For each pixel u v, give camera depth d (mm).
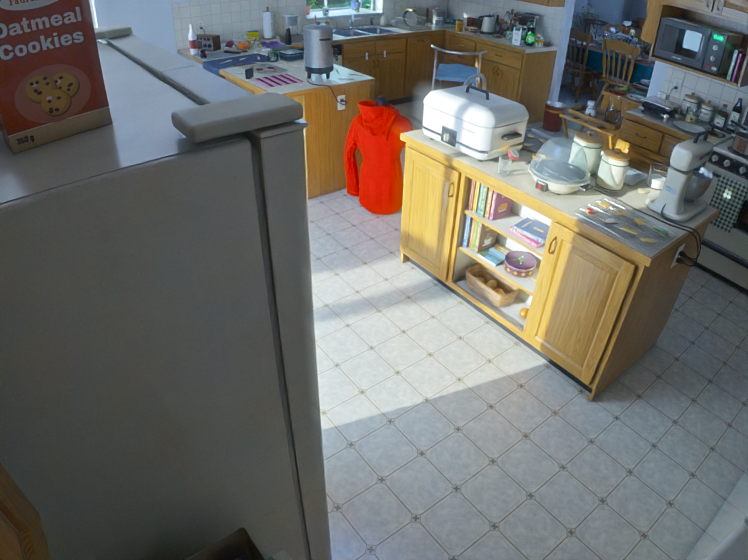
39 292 498
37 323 512
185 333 647
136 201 522
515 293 2910
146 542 797
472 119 2510
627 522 1972
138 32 4577
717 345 2881
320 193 4237
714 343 2895
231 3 4985
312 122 3844
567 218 2218
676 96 3789
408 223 3210
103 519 710
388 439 2321
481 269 3134
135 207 525
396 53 5880
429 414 2446
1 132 604
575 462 2226
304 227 685
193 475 789
